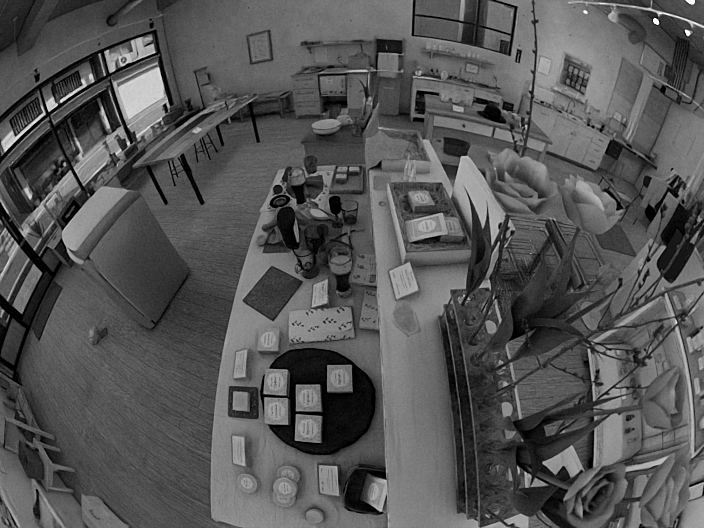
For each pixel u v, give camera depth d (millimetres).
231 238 2165
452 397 549
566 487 120
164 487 849
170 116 3569
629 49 1367
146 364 1392
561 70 2462
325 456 622
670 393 75
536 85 2793
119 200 1073
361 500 529
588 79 2328
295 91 3474
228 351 822
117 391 1201
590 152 3024
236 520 444
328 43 2980
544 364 296
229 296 1796
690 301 578
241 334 866
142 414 1147
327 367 747
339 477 580
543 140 1946
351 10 2575
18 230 1044
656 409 83
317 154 1737
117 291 1205
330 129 1612
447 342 640
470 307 555
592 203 200
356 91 3396
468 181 789
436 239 800
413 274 742
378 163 1180
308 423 638
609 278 220
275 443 638
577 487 91
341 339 861
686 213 564
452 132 3569
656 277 1054
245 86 3805
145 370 1361
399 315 704
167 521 678
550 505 159
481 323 467
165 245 1567
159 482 861
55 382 1020
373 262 1049
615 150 2817
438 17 2506
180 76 3452
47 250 1701
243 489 507
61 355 1226
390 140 1263
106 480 688
